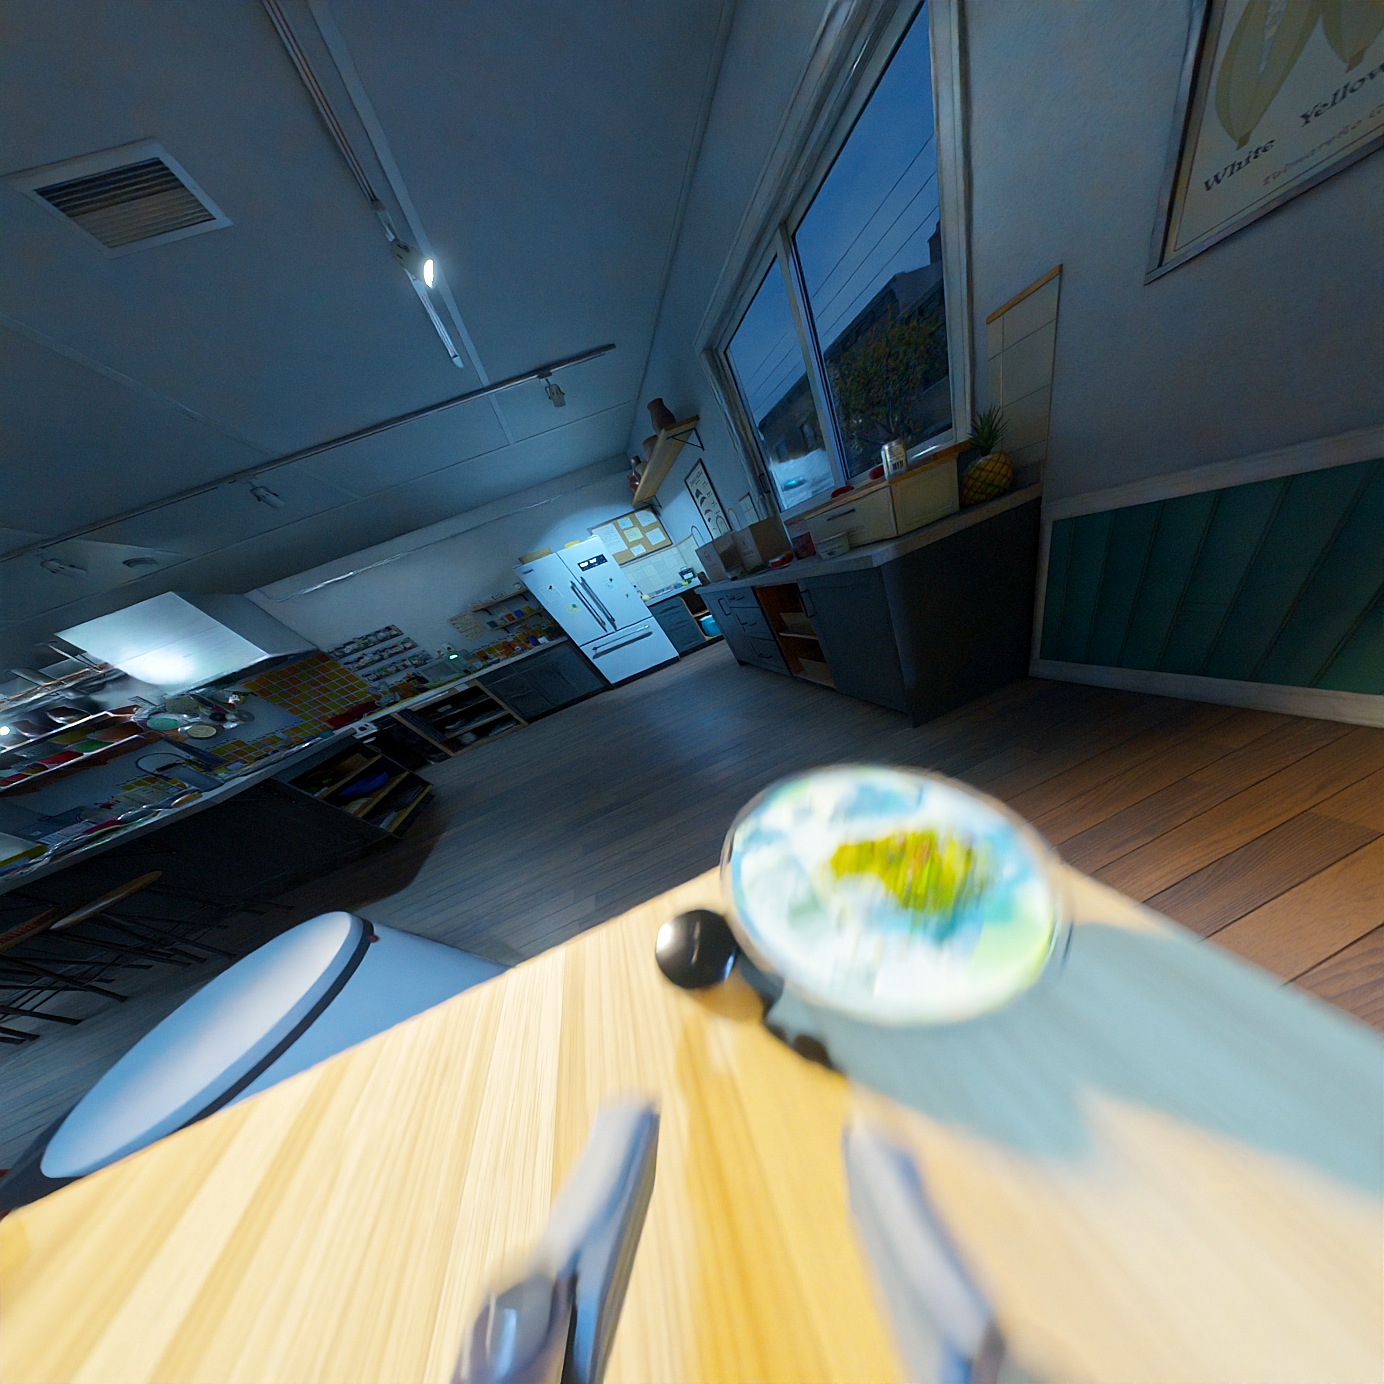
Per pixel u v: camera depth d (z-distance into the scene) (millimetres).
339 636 3506
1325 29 477
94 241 864
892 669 1273
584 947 231
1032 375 900
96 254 888
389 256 1137
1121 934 143
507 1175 146
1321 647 807
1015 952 77
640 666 3855
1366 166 506
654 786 1754
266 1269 147
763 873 116
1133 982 130
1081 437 906
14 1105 1368
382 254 1124
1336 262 558
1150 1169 98
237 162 836
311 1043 490
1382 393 592
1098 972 136
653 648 3797
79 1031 1671
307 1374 120
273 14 674
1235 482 757
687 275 1556
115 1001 1800
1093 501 957
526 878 1468
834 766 1389
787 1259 106
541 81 902
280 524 2339
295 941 615
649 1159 62
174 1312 146
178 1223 174
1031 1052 125
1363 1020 491
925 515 1050
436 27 767
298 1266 144
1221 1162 96
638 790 1777
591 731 2908
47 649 2723
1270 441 701
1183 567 902
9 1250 192
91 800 3567
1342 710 840
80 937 1790
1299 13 482
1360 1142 92
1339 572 727
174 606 2651
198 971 1766
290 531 2468
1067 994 134
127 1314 150
